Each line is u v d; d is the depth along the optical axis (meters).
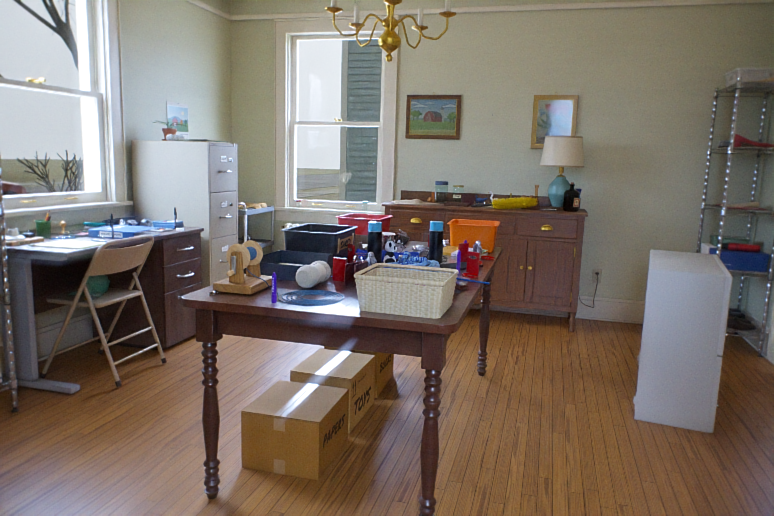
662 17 4.480
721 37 4.399
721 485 2.397
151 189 4.194
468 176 5.030
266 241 5.520
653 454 2.638
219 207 4.229
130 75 4.181
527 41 4.753
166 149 4.117
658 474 2.468
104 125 4.016
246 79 5.424
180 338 3.918
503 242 4.552
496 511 2.171
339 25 5.109
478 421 2.920
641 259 4.769
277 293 2.136
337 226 3.009
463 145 5.003
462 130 4.987
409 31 4.982
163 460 2.459
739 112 4.440
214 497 2.197
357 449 2.602
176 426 2.769
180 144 4.083
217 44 5.209
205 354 2.095
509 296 4.601
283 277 2.376
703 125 4.514
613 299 4.857
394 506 2.183
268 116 5.421
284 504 2.175
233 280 2.134
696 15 4.421
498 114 4.893
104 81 3.967
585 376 3.587
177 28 4.653
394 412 2.994
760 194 4.450
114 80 4.006
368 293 1.907
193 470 2.389
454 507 2.188
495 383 3.429
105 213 4.016
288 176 5.473
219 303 1.985
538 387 3.388
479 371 3.535
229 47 5.401
